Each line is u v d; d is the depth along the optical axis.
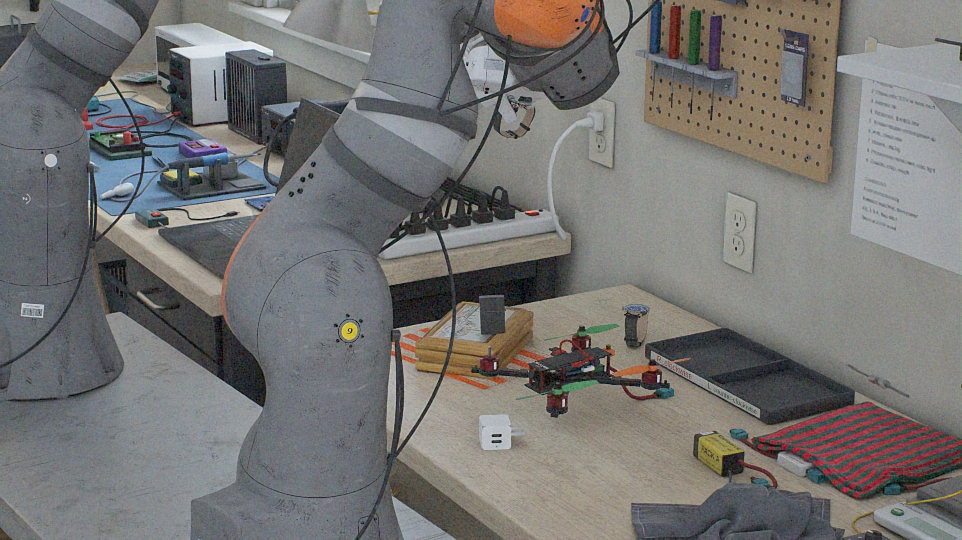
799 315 2.632
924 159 2.357
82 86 2.611
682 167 2.827
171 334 3.067
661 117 2.818
